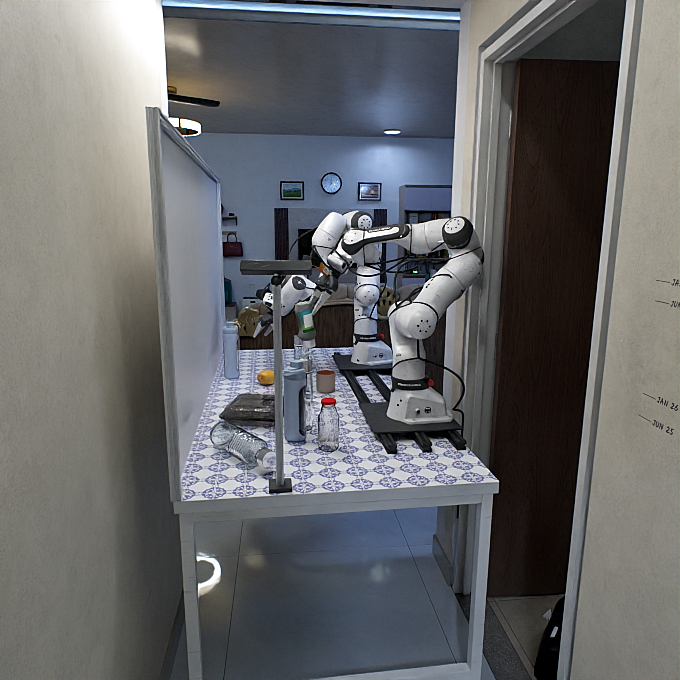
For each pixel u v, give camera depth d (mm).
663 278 982
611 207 1133
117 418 1309
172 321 1379
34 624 857
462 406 2089
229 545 2559
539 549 2168
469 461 1567
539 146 1843
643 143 1029
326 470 1504
